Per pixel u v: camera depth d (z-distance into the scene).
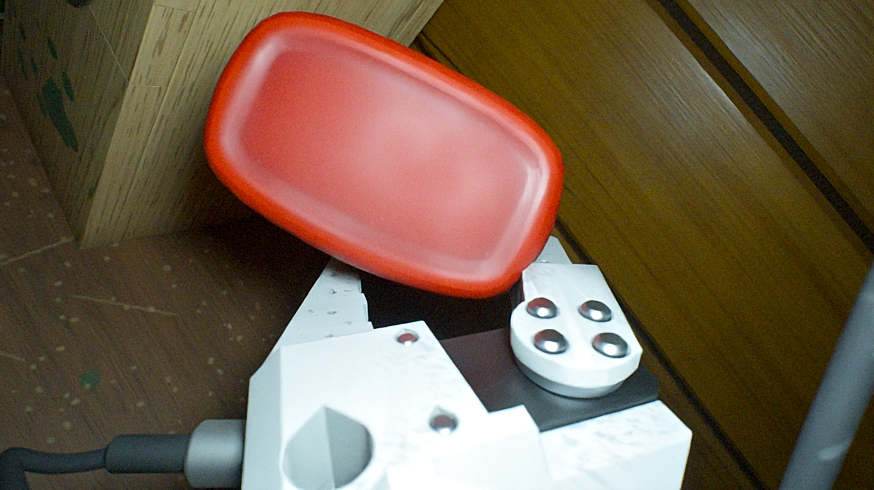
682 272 0.271
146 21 0.149
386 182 0.094
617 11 0.251
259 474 0.059
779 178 0.234
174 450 0.076
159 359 0.232
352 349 0.078
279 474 0.056
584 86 0.272
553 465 0.063
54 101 0.214
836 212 0.228
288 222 0.093
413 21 0.227
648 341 0.303
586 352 0.073
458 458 0.059
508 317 0.321
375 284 0.359
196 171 0.234
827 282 0.235
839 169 0.220
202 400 0.235
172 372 0.233
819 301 0.239
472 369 0.080
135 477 0.200
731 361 0.271
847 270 0.229
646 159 0.265
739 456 0.292
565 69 0.275
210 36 0.167
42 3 0.201
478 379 0.077
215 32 0.167
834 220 0.227
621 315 0.082
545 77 0.282
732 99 0.236
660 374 0.298
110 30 0.166
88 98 0.190
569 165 0.290
